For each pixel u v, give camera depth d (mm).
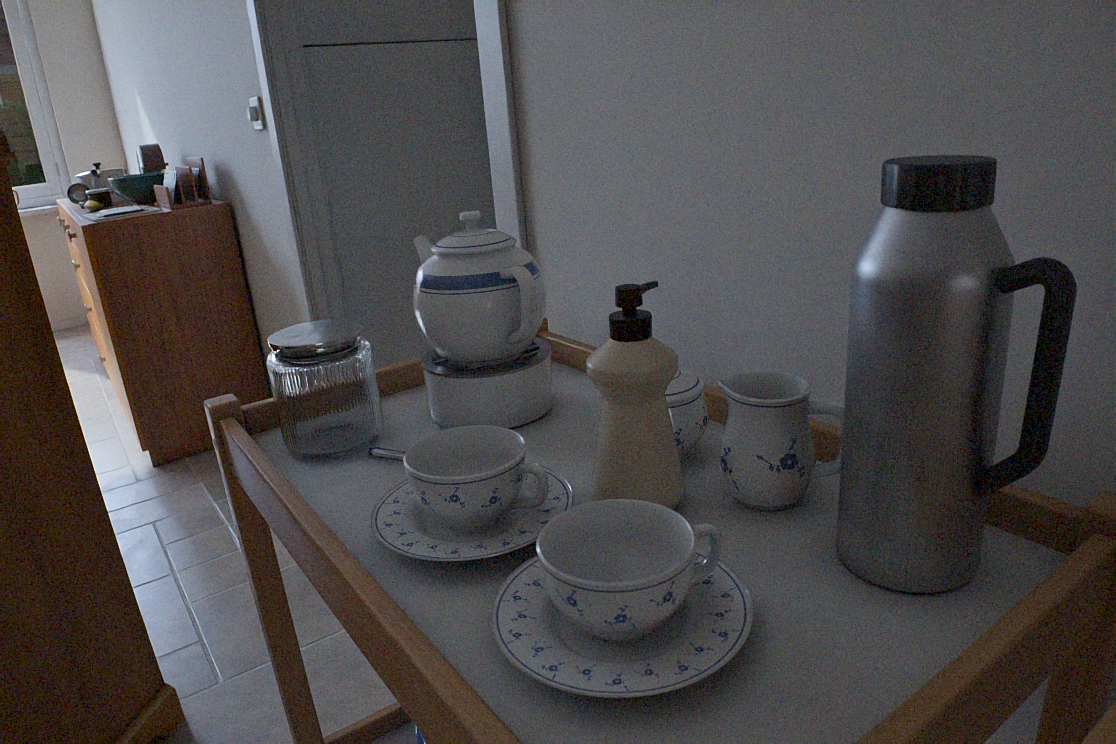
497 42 964
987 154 525
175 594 1766
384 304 2177
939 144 552
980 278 396
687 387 643
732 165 720
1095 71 456
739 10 665
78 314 4550
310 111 1862
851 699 391
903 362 421
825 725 377
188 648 1573
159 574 1853
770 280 719
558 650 425
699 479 634
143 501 2242
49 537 1117
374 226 2105
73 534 1164
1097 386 504
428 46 2070
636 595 400
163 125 3146
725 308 776
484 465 616
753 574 503
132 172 4373
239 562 1881
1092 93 461
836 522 553
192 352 2459
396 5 1992
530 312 700
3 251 1046
